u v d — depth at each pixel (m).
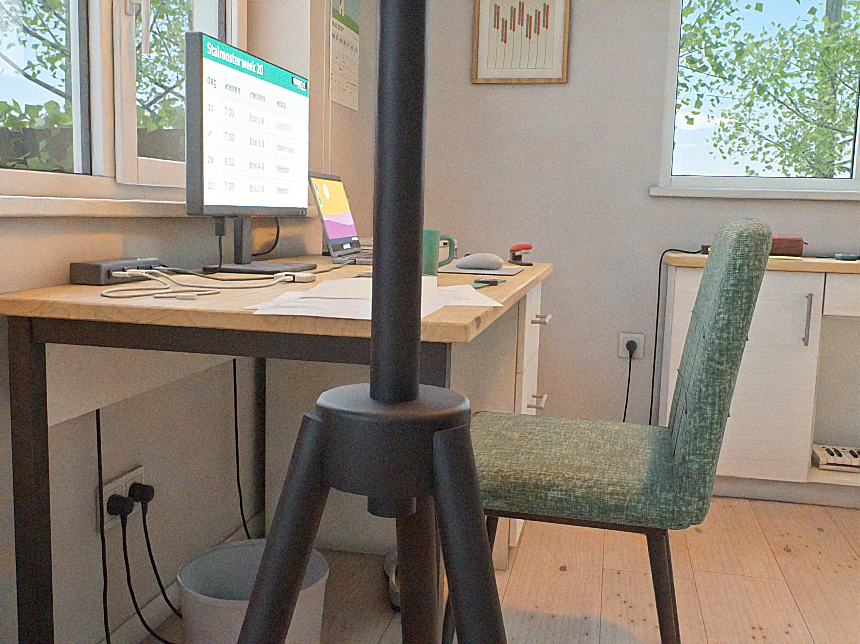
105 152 1.843
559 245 3.053
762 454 2.622
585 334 3.070
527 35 2.983
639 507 1.310
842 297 2.519
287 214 1.936
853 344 2.859
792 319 2.557
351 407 0.409
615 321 3.041
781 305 2.559
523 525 2.405
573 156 3.005
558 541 2.295
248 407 2.171
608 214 3.003
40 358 1.225
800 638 1.798
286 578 0.419
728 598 1.978
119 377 1.439
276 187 1.862
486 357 2.046
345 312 1.101
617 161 2.975
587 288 3.049
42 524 1.249
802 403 2.579
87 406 1.355
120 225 1.566
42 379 1.231
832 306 2.528
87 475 1.509
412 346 0.423
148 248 1.665
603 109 2.964
